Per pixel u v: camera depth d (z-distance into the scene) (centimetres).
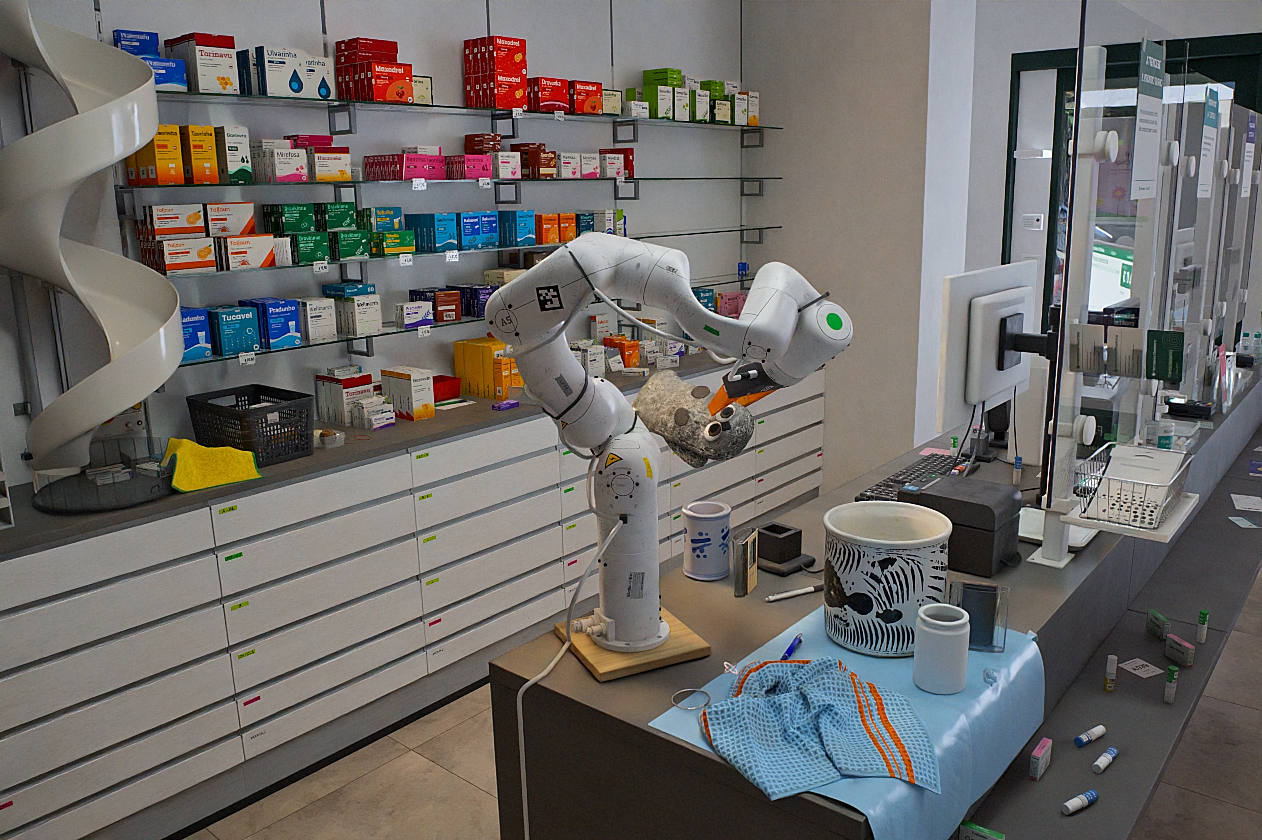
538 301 129.7
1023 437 247.0
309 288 309.2
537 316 130.9
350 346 322.8
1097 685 178.3
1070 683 178.5
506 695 148.6
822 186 463.2
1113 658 174.4
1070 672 177.3
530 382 142.9
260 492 254.7
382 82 294.2
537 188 380.2
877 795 113.6
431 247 321.2
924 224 435.0
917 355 448.0
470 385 348.8
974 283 201.4
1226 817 247.7
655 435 381.5
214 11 273.2
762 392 149.5
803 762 120.5
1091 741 159.4
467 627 319.4
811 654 149.6
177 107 269.1
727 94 439.3
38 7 238.2
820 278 473.3
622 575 146.8
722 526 177.4
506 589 328.9
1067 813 141.1
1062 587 171.9
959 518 177.9
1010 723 141.7
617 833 137.7
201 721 248.3
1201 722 293.0
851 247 459.4
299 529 263.9
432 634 305.9
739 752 120.5
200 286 281.4
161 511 232.3
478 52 332.3
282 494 258.5
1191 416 292.6
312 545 267.7
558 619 354.6
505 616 330.2
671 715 133.2
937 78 426.7
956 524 178.8
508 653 152.6
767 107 474.3
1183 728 165.1
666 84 405.5
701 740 126.9
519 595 334.1
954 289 193.5
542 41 371.8
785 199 477.6
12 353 244.9
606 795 137.7
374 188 322.9
